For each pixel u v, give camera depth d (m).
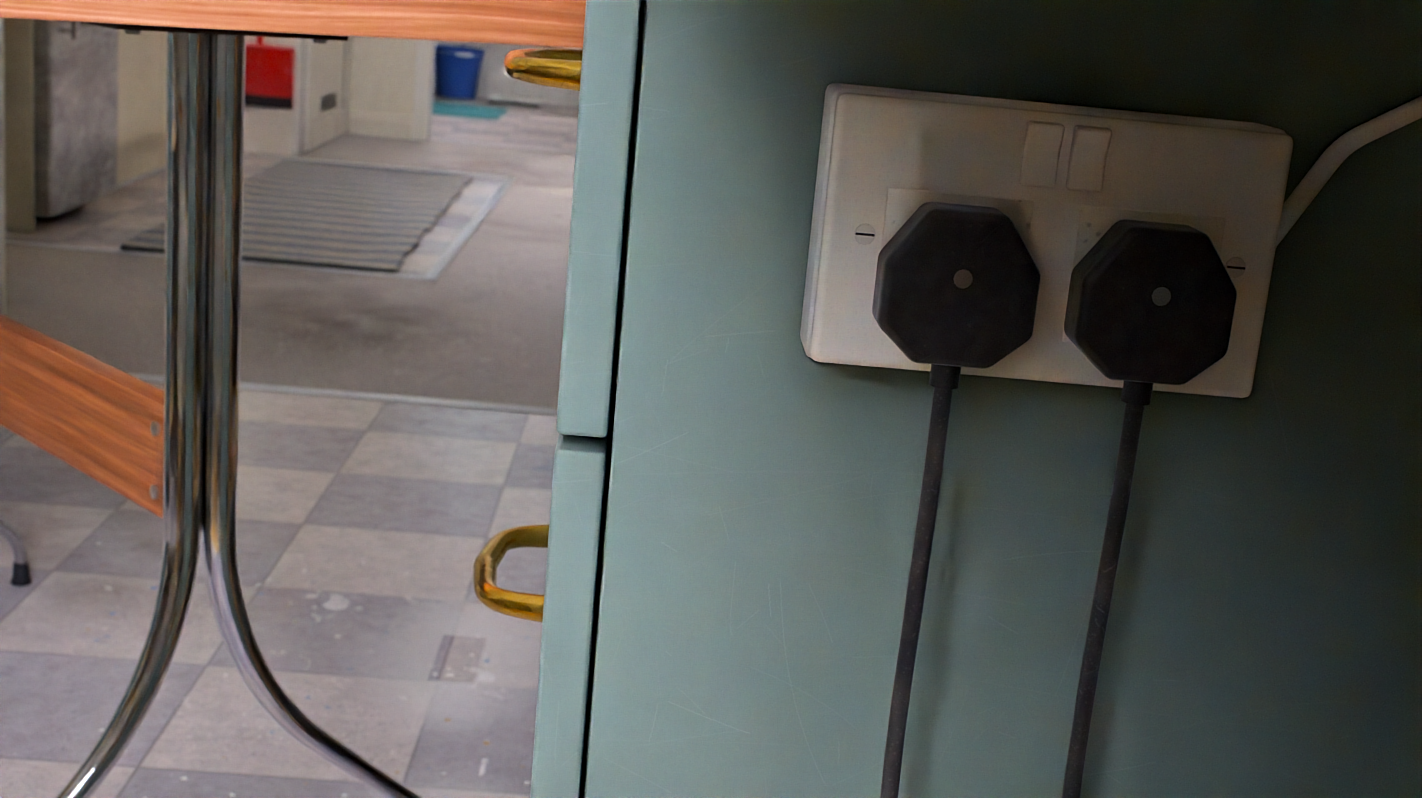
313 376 3.176
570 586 0.619
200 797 1.602
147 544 2.238
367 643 1.991
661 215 0.585
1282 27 0.577
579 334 0.596
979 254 0.531
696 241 0.588
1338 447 0.614
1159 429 0.610
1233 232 0.554
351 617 2.063
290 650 1.950
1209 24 0.576
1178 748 0.640
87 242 4.259
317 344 3.428
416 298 3.971
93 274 3.887
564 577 0.618
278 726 1.761
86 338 3.294
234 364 1.175
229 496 1.195
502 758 1.738
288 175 5.726
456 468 2.697
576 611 0.621
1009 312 0.535
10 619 1.960
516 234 5.025
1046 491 0.614
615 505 0.610
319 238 4.597
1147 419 0.609
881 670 0.629
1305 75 0.581
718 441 0.605
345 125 7.094
